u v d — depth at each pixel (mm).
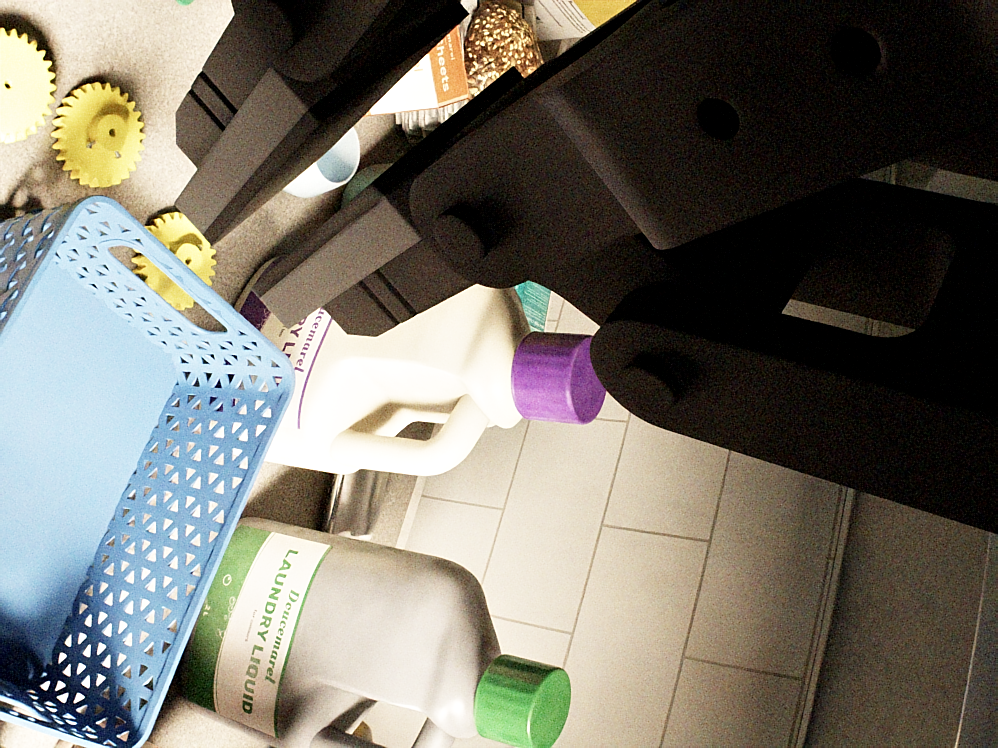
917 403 60
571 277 80
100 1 570
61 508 574
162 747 661
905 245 75
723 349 68
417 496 923
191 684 661
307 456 637
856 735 664
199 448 611
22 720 437
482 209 73
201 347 680
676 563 780
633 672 754
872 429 65
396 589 611
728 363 69
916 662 667
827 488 749
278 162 86
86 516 592
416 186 75
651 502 814
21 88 509
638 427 852
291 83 77
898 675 669
